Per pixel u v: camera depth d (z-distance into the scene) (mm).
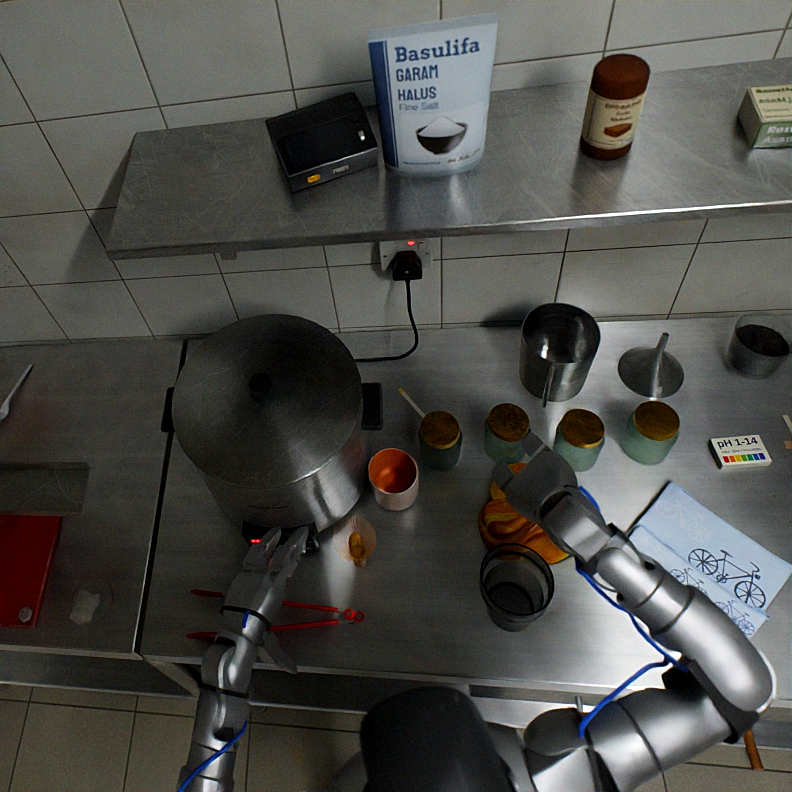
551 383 1218
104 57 1007
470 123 839
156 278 1398
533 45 923
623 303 1309
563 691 1079
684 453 1165
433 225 859
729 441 1145
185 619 1183
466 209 862
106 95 1059
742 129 842
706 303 1285
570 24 895
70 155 1163
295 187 938
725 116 859
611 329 1327
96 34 979
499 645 1059
